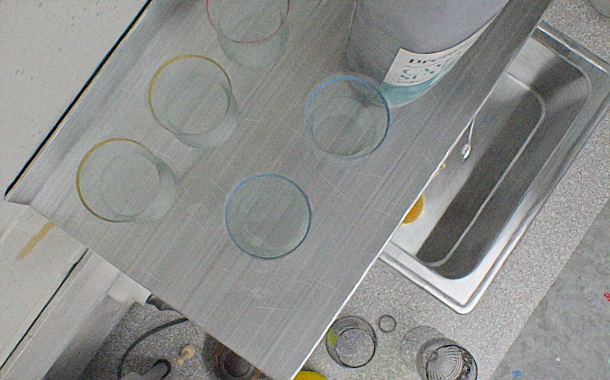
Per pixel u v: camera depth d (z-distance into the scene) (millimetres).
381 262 1190
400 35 343
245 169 501
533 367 2066
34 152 466
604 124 1213
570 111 1264
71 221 497
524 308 1183
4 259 540
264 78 507
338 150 502
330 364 1174
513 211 1198
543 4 512
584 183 1203
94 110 496
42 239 590
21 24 353
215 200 499
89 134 503
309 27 511
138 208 498
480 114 1387
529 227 1196
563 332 2075
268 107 505
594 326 2077
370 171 501
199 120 504
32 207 499
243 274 494
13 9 339
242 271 494
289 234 496
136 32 475
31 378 840
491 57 508
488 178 1375
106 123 504
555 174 1201
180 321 1174
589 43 1226
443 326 1180
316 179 500
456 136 503
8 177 454
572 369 2065
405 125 504
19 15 347
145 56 509
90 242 496
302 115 504
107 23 442
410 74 397
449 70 481
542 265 1190
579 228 1196
